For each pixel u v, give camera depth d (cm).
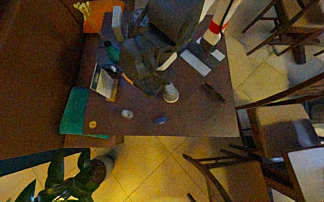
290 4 112.9
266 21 166.0
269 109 86.0
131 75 20.5
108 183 112.2
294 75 144.7
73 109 74.3
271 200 105.1
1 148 48.4
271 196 105.3
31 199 46.4
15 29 52.8
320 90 69.2
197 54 61.1
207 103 56.5
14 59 52.6
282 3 114.7
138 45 17.2
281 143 80.0
